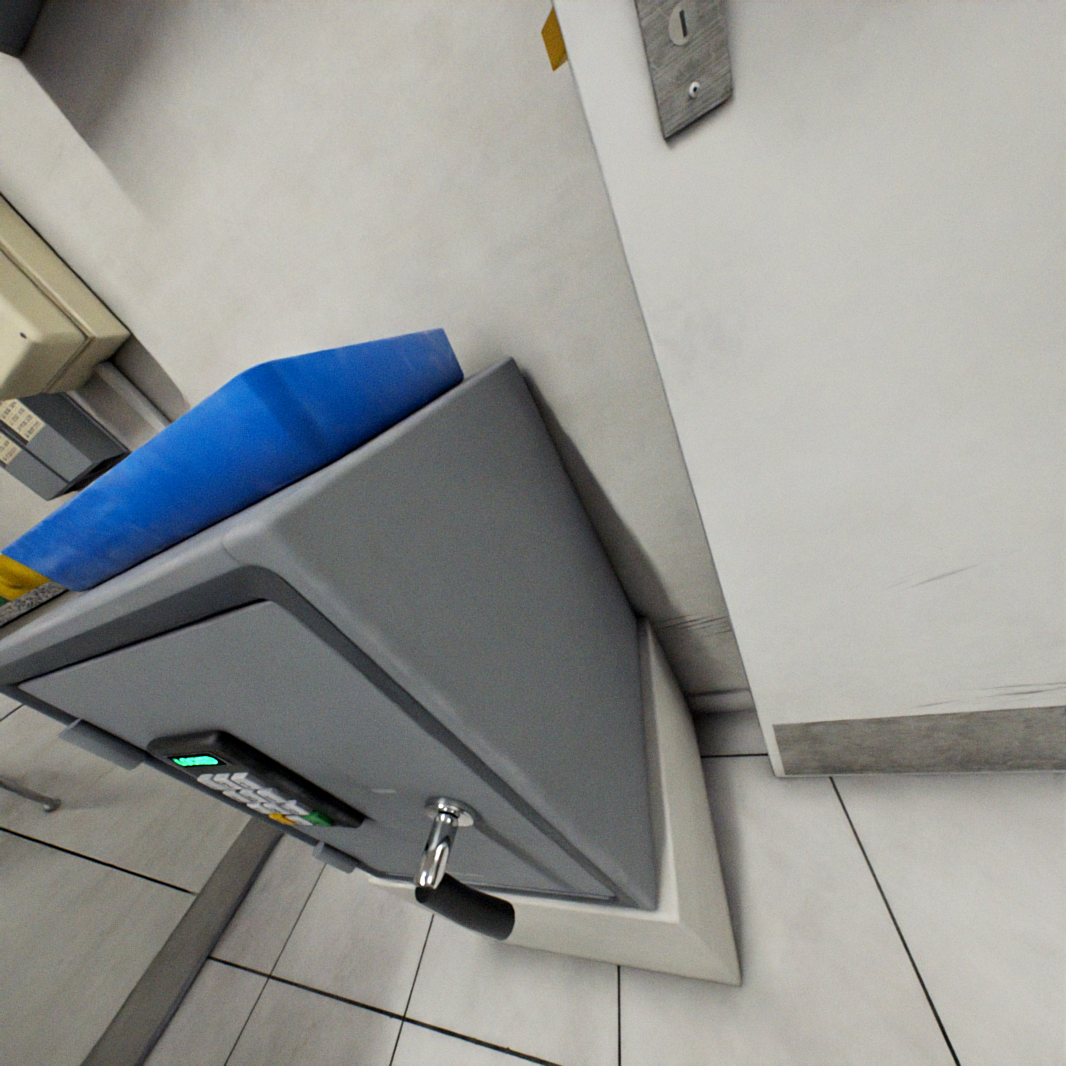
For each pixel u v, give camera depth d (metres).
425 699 0.173
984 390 0.274
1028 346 0.255
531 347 0.437
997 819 0.518
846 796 0.604
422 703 0.176
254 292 0.451
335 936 0.777
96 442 0.605
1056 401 0.271
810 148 0.218
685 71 0.206
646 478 0.511
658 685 0.558
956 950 0.452
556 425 0.488
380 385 0.246
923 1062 0.407
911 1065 0.408
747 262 0.253
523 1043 0.545
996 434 0.289
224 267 0.440
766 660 0.483
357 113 0.343
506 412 0.357
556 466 0.461
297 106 0.347
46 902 0.669
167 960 0.812
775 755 0.615
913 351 0.267
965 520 0.333
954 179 0.216
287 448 0.190
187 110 0.361
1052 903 0.449
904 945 0.470
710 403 0.310
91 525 0.242
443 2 0.297
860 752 0.569
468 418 0.280
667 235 0.252
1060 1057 0.379
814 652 0.461
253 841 1.000
